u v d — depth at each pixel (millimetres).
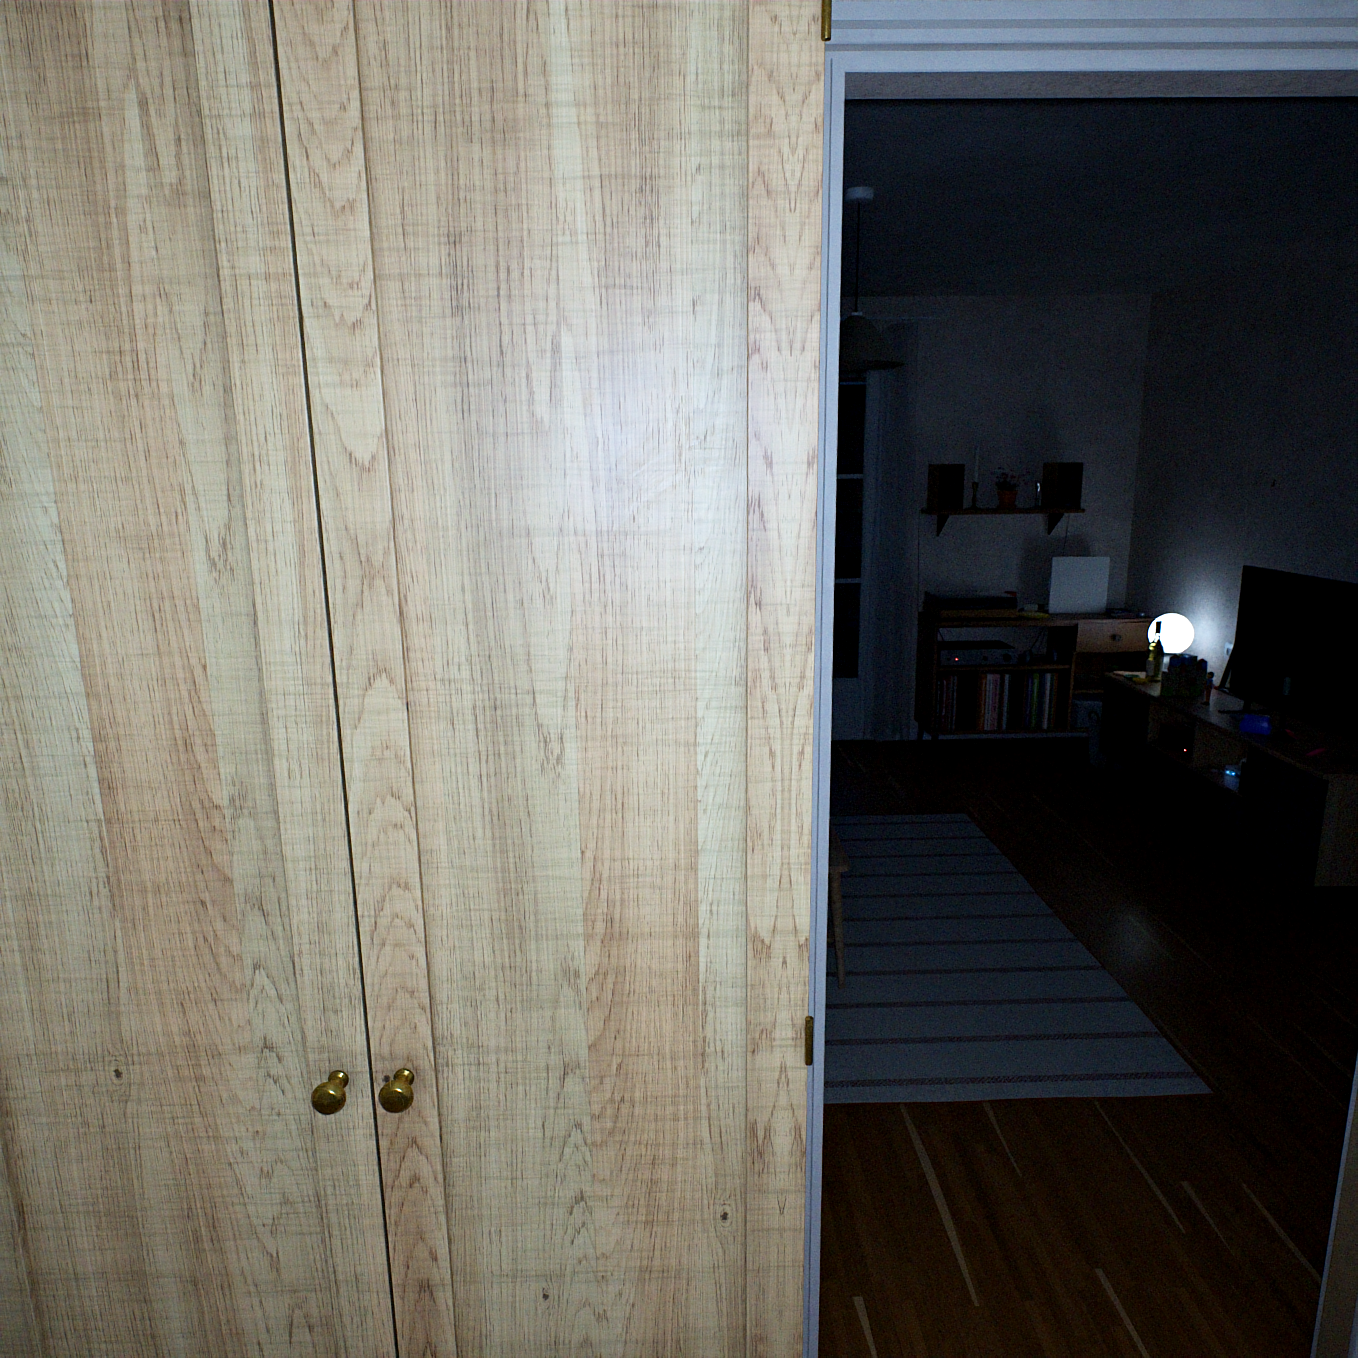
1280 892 3712
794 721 871
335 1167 960
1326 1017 2882
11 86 753
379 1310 998
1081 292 5225
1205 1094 2535
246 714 866
